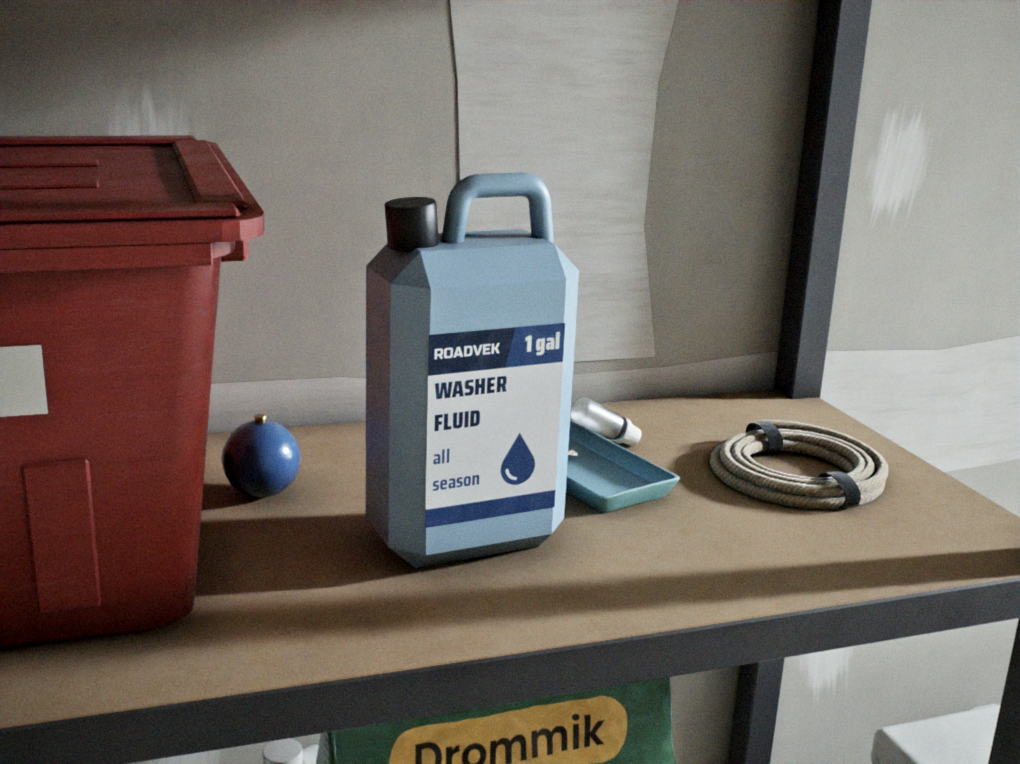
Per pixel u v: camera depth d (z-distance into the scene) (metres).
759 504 1.038
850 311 1.356
